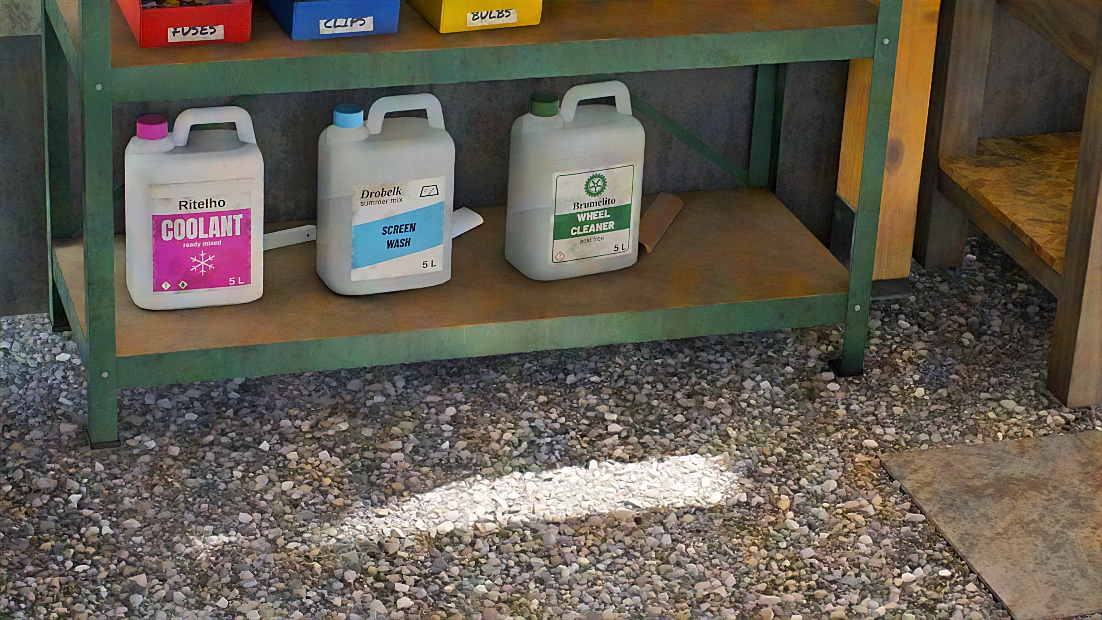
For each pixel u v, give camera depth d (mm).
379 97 4176
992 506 3748
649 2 3899
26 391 3933
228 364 3780
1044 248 4078
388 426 3894
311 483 3732
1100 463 3880
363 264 3915
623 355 4142
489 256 4093
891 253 4338
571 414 3956
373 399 3968
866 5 3938
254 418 3895
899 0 3854
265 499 3671
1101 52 3850
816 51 3852
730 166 4375
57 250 4032
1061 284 4024
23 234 4094
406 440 3859
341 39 3689
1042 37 4489
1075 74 4539
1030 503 3761
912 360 4182
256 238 3860
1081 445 3928
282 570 3517
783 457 3856
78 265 3987
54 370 3992
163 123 3786
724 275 4074
